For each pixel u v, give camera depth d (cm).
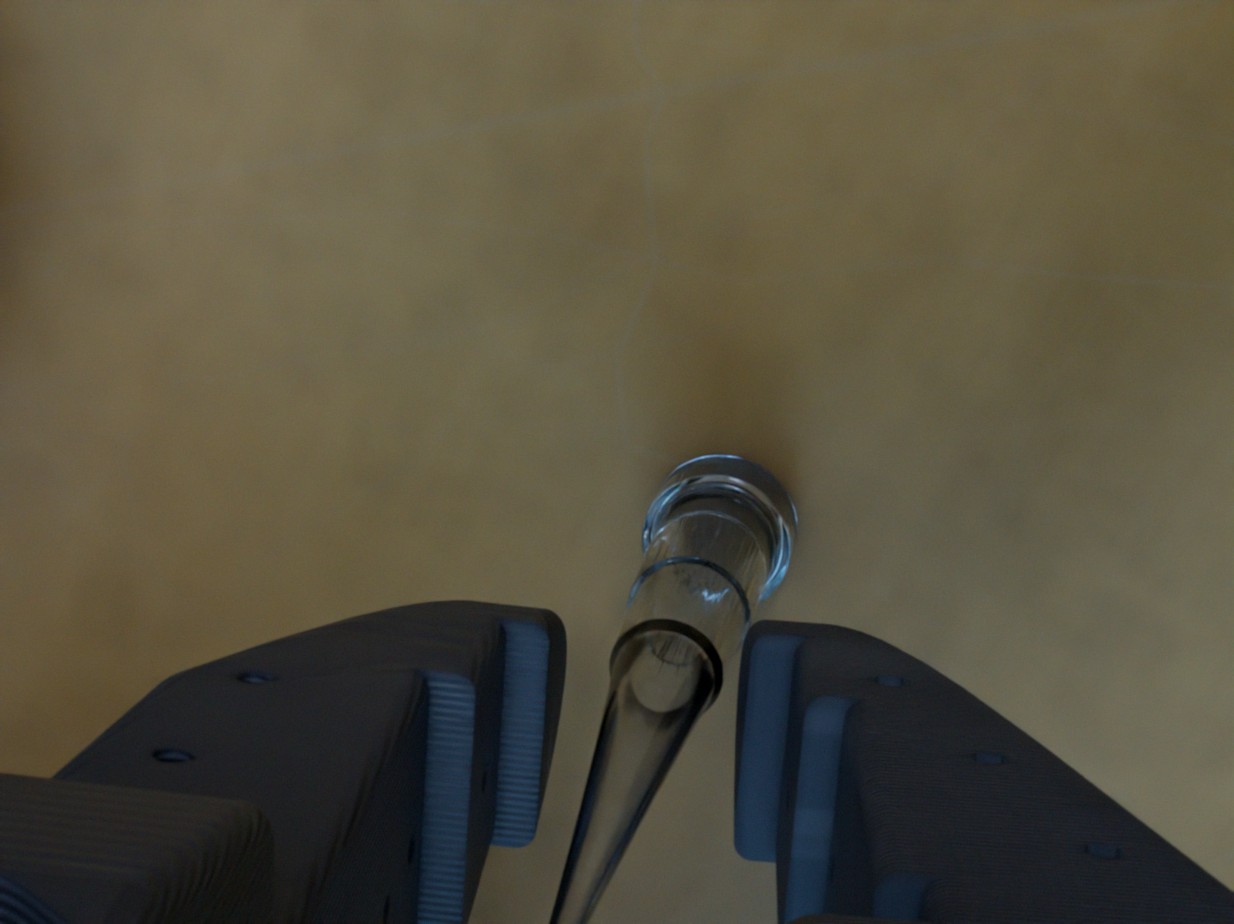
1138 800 16.9
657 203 16.2
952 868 11.2
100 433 17.3
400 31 16.1
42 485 17.4
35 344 17.1
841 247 16.1
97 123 16.6
